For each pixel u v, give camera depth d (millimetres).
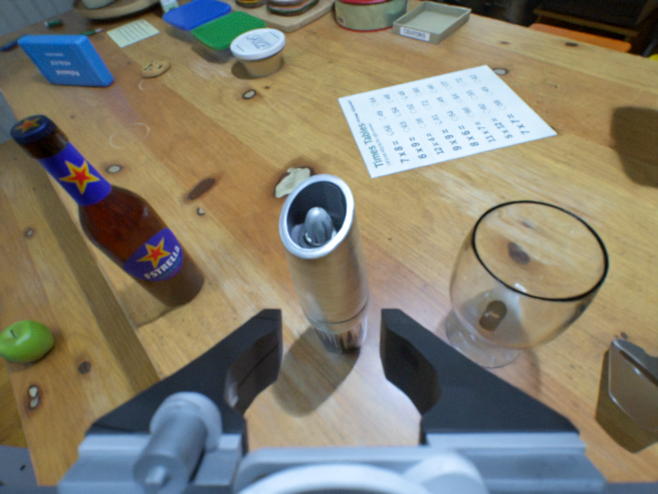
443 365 121
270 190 500
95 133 644
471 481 66
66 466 588
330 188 216
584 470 83
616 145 475
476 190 455
